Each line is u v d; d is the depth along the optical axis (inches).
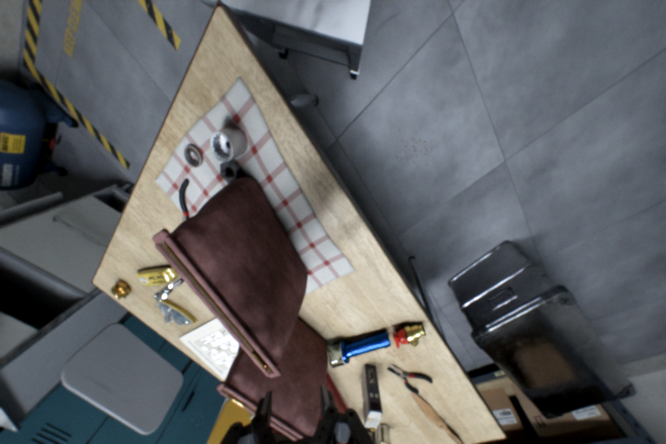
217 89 11.46
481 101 33.46
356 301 17.08
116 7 34.59
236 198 10.92
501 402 55.11
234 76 11.07
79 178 51.16
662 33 27.58
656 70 29.20
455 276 48.41
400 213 43.74
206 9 33.07
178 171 13.97
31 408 31.12
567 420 45.63
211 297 8.91
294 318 12.65
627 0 26.75
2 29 36.25
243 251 10.36
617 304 46.20
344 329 18.81
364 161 40.08
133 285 20.19
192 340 22.74
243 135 12.11
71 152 48.19
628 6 26.96
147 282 18.42
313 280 16.63
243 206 11.16
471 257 46.03
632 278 43.06
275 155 12.58
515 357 38.57
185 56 36.37
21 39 38.81
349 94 35.53
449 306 53.01
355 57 20.10
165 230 7.70
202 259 8.56
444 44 31.04
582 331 33.88
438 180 39.75
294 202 13.80
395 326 17.75
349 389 23.14
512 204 39.84
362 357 20.27
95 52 38.08
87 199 40.94
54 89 42.18
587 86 30.92
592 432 43.69
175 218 15.84
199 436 52.39
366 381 19.40
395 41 31.64
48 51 39.09
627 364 52.87
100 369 28.59
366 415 18.39
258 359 10.28
